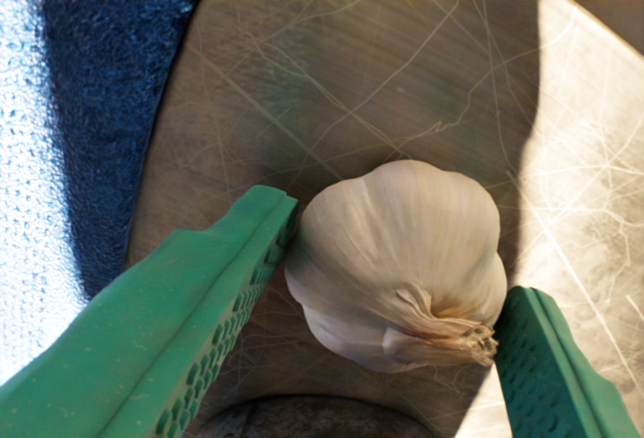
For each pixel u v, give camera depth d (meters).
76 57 0.097
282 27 0.099
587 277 0.132
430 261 0.083
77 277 0.129
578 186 0.117
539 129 0.110
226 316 0.060
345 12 0.098
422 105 0.108
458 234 0.087
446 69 0.103
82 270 0.128
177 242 0.066
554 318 0.088
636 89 0.102
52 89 0.101
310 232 0.092
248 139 0.113
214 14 0.098
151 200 0.122
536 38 0.098
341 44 0.101
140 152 0.109
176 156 0.115
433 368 0.151
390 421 0.153
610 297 0.136
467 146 0.113
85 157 0.110
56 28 0.093
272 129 0.112
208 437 0.151
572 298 0.136
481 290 0.091
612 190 0.117
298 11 0.098
